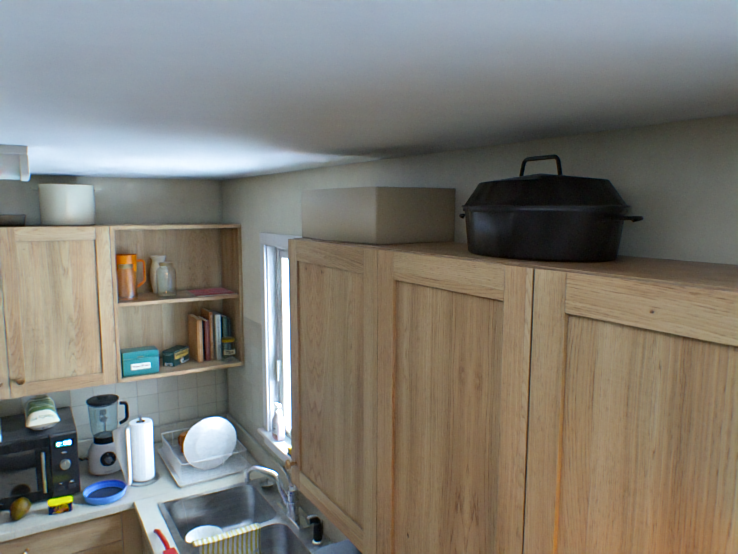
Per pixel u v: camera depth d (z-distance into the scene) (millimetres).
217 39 514
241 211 2975
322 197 1565
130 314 3054
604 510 802
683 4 422
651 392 729
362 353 1358
